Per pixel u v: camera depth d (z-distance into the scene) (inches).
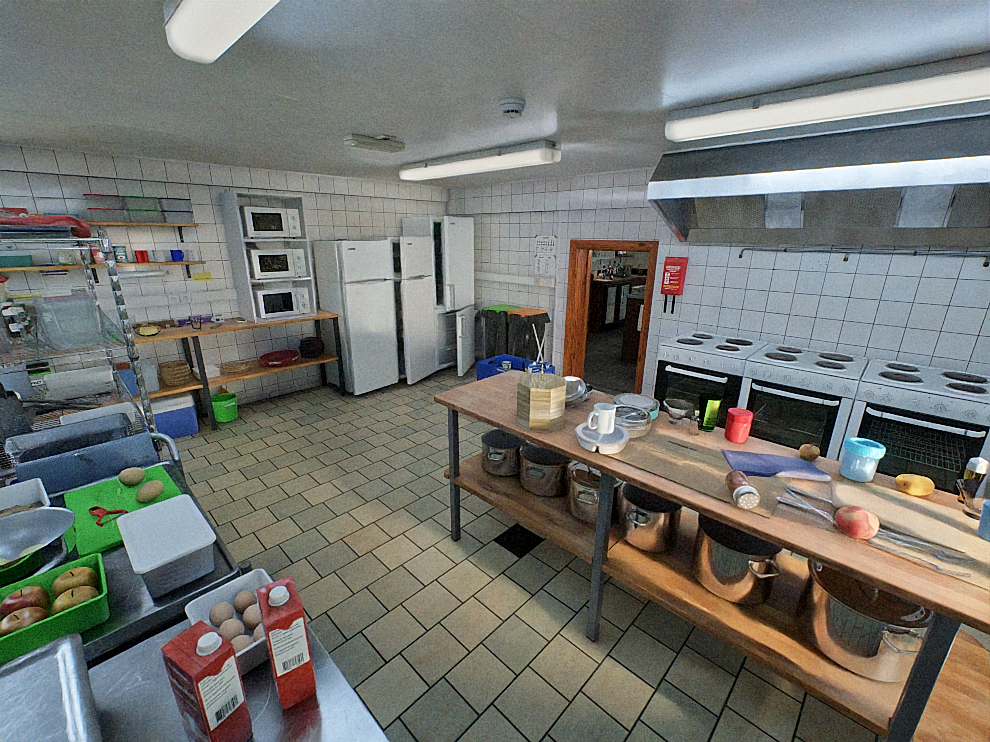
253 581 38.01
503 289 208.91
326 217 177.52
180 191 141.83
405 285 175.57
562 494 84.23
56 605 34.54
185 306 149.52
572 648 70.50
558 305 185.74
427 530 98.30
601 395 86.53
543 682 65.12
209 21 37.80
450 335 227.06
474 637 72.31
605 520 64.32
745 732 58.73
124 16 45.95
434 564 88.21
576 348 187.96
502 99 73.09
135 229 135.85
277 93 71.05
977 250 98.82
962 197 92.06
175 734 27.68
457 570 86.67
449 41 51.42
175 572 39.47
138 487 54.17
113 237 132.59
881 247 109.91
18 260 114.09
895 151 84.72
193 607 34.79
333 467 124.46
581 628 74.08
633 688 64.34
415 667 67.24
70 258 122.11
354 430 148.02
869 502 51.72
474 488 86.03
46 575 37.70
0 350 55.61
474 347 219.03
